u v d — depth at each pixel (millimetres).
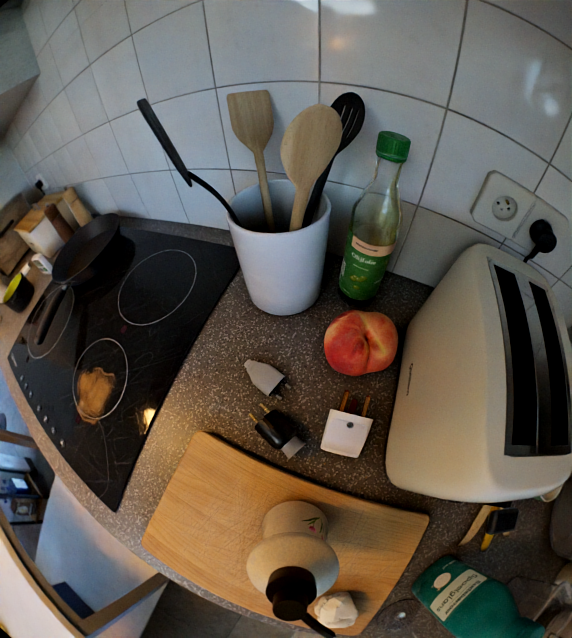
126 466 248
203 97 232
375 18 92
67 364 327
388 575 156
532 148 125
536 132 107
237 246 275
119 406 295
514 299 168
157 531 191
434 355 211
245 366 326
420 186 257
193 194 420
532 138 116
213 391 317
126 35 116
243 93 200
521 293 158
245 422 296
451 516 202
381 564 167
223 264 426
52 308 322
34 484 674
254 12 109
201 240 465
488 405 115
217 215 454
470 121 150
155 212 507
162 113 262
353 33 117
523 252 238
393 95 169
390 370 324
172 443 277
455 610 65
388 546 181
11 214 431
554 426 106
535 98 77
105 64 158
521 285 163
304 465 265
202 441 262
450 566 136
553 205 155
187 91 223
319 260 300
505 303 183
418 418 201
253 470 245
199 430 289
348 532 198
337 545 190
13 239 483
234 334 361
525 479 82
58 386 303
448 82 125
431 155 213
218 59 174
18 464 672
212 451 256
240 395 314
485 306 153
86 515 599
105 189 478
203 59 174
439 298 233
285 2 94
